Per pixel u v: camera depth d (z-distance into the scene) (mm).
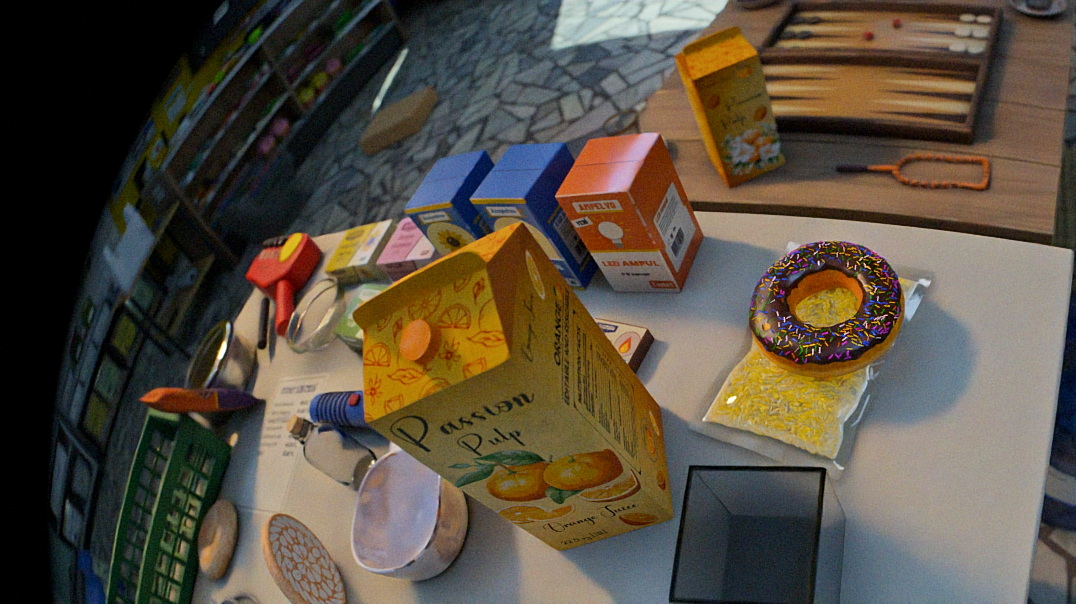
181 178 1340
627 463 376
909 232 512
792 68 995
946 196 861
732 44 722
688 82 749
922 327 479
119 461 1683
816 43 1021
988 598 408
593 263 521
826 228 520
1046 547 1198
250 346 558
